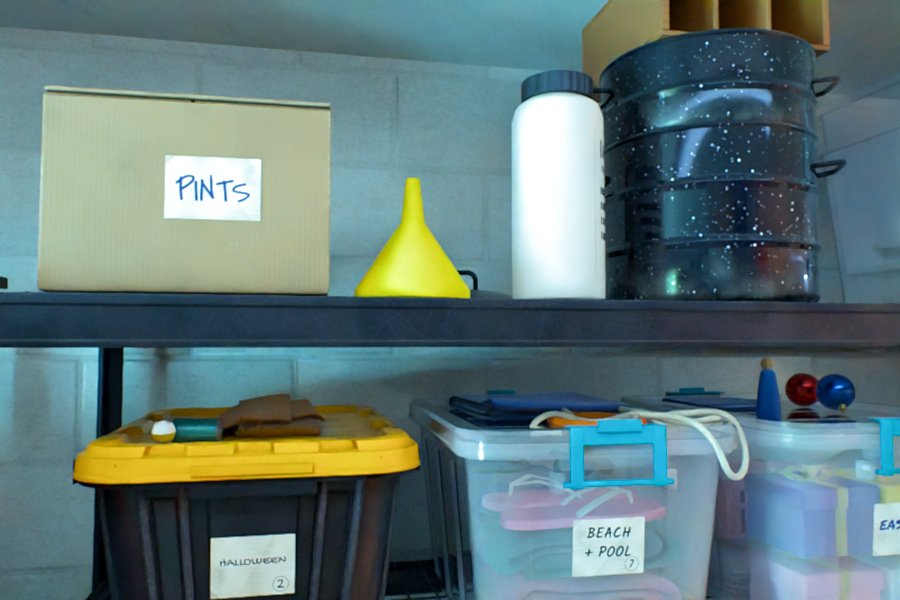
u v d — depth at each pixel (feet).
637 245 3.512
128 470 2.711
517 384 5.170
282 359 4.850
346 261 4.977
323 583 3.004
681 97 3.402
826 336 3.306
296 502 2.937
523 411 3.781
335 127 5.001
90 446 2.824
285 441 2.927
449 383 5.069
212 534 2.872
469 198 5.172
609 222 3.749
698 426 3.120
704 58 3.369
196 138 2.826
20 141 4.582
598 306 3.073
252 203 2.850
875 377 5.783
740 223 3.297
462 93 5.202
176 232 2.792
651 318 3.132
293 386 4.858
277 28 4.623
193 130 2.825
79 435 4.570
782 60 3.379
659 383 5.408
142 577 2.826
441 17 4.467
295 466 2.831
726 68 3.343
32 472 4.492
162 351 4.687
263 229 2.855
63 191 2.724
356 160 5.020
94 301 2.665
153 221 2.779
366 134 5.044
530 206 3.259
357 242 4.988
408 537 4.949
